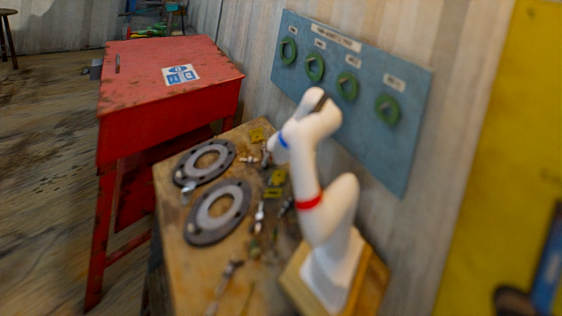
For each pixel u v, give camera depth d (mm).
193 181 671
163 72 942
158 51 1123
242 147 847
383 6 690
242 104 1248
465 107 515
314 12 874
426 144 560
